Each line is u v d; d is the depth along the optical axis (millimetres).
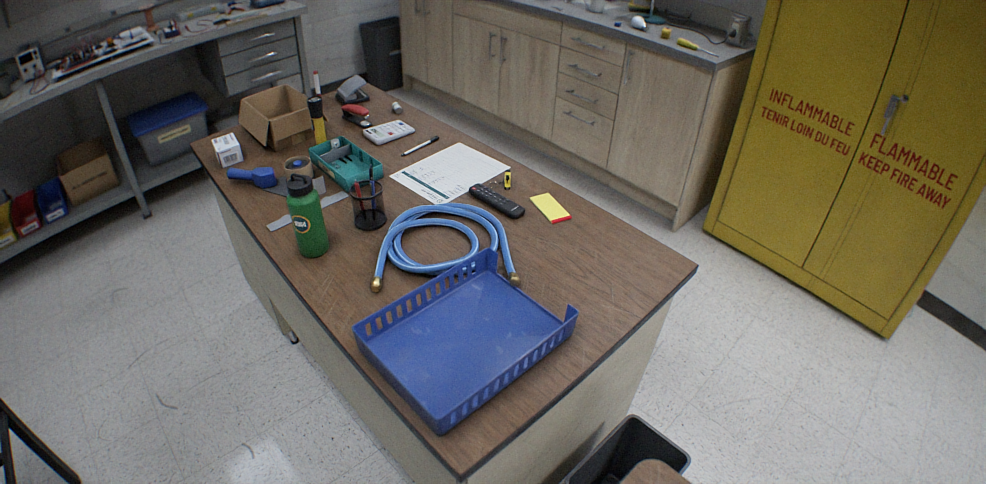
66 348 1712
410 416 817
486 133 3226
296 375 1736
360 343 881
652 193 2538
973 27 1137
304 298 1021
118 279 2065
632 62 2209
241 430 1537
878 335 1910
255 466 1439
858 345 1870
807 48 1677
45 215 2037
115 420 1493
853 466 1430
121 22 2341
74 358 1679
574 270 1115
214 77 2579
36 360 1637
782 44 1749
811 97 1752
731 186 2222
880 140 1597
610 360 1055
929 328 1928
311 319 1198
